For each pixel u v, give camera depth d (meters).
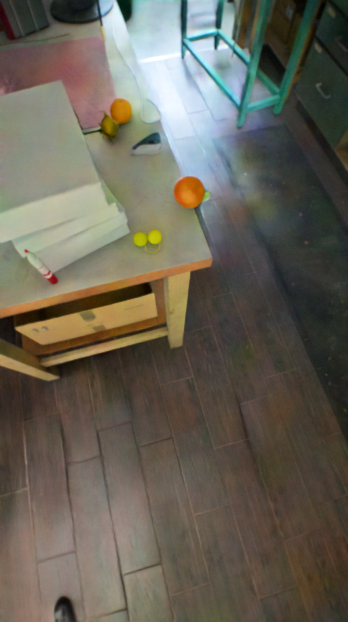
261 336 1.467
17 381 1.403
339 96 1.611
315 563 1.128
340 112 1.634
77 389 1.386
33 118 0.532
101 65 0.875
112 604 1.091
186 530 1.176
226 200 1.782
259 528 1.174
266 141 1.955
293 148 1.929
